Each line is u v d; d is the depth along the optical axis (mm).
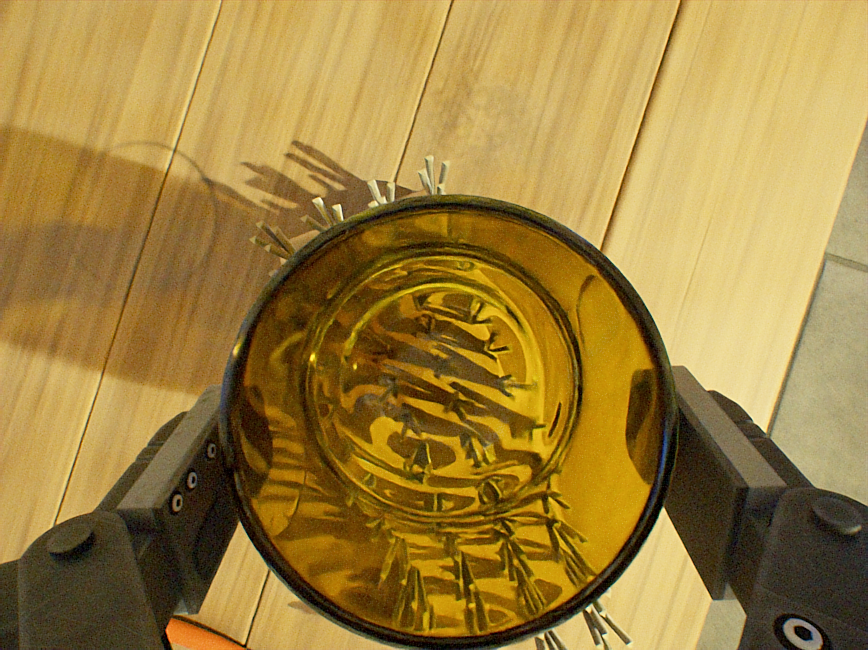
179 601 83
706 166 223
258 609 224
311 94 222
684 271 223
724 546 78
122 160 222
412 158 223
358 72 222
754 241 223
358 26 222
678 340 223
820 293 1127
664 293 223
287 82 222
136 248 223
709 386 224
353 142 222
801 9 223
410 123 223
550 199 223
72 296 223
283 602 224
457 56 223
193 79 223
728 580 81
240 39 222
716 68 223
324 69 222
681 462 92
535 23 223
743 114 223
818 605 56
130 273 223
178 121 222
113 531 71
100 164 222
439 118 223
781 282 224
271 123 222
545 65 223
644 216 223
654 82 226
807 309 1133
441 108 223
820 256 224
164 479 82
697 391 96
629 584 224
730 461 78
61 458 223
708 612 1130
